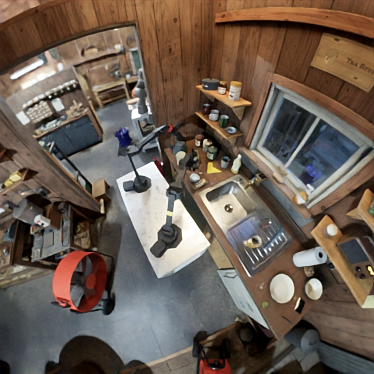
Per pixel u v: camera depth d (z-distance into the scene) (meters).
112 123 3.928
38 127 2.471
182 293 1.409
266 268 0.794
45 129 2.428
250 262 0.836
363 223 0.414
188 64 0.990
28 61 2.508
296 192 0.827
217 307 1.287
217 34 0.780
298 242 0.866
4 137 0.652
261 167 0.977
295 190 0.837
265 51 0.572
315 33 0.312
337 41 0.259
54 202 1.385
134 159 2.811
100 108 4.953
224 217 1.222
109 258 1.666
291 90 0.560
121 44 3.405
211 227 1.007
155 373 0.848
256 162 1.010
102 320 1.185
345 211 0.504
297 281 0.705
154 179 1.367
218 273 1.524
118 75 4.328
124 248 1.754
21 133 0.731
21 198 1.081
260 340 0.974
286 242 0.879
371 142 0.316
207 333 1.118
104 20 0.523
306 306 0.594
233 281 1.019
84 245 1.568
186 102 1.286
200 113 1.332
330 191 0.571
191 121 1.499
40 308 1.144
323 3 0.206
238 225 1.005
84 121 2.665
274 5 0.363
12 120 0.640
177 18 0.669
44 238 1.216
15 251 0.913
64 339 0.965
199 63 1.014
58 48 2.795
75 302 0.937
